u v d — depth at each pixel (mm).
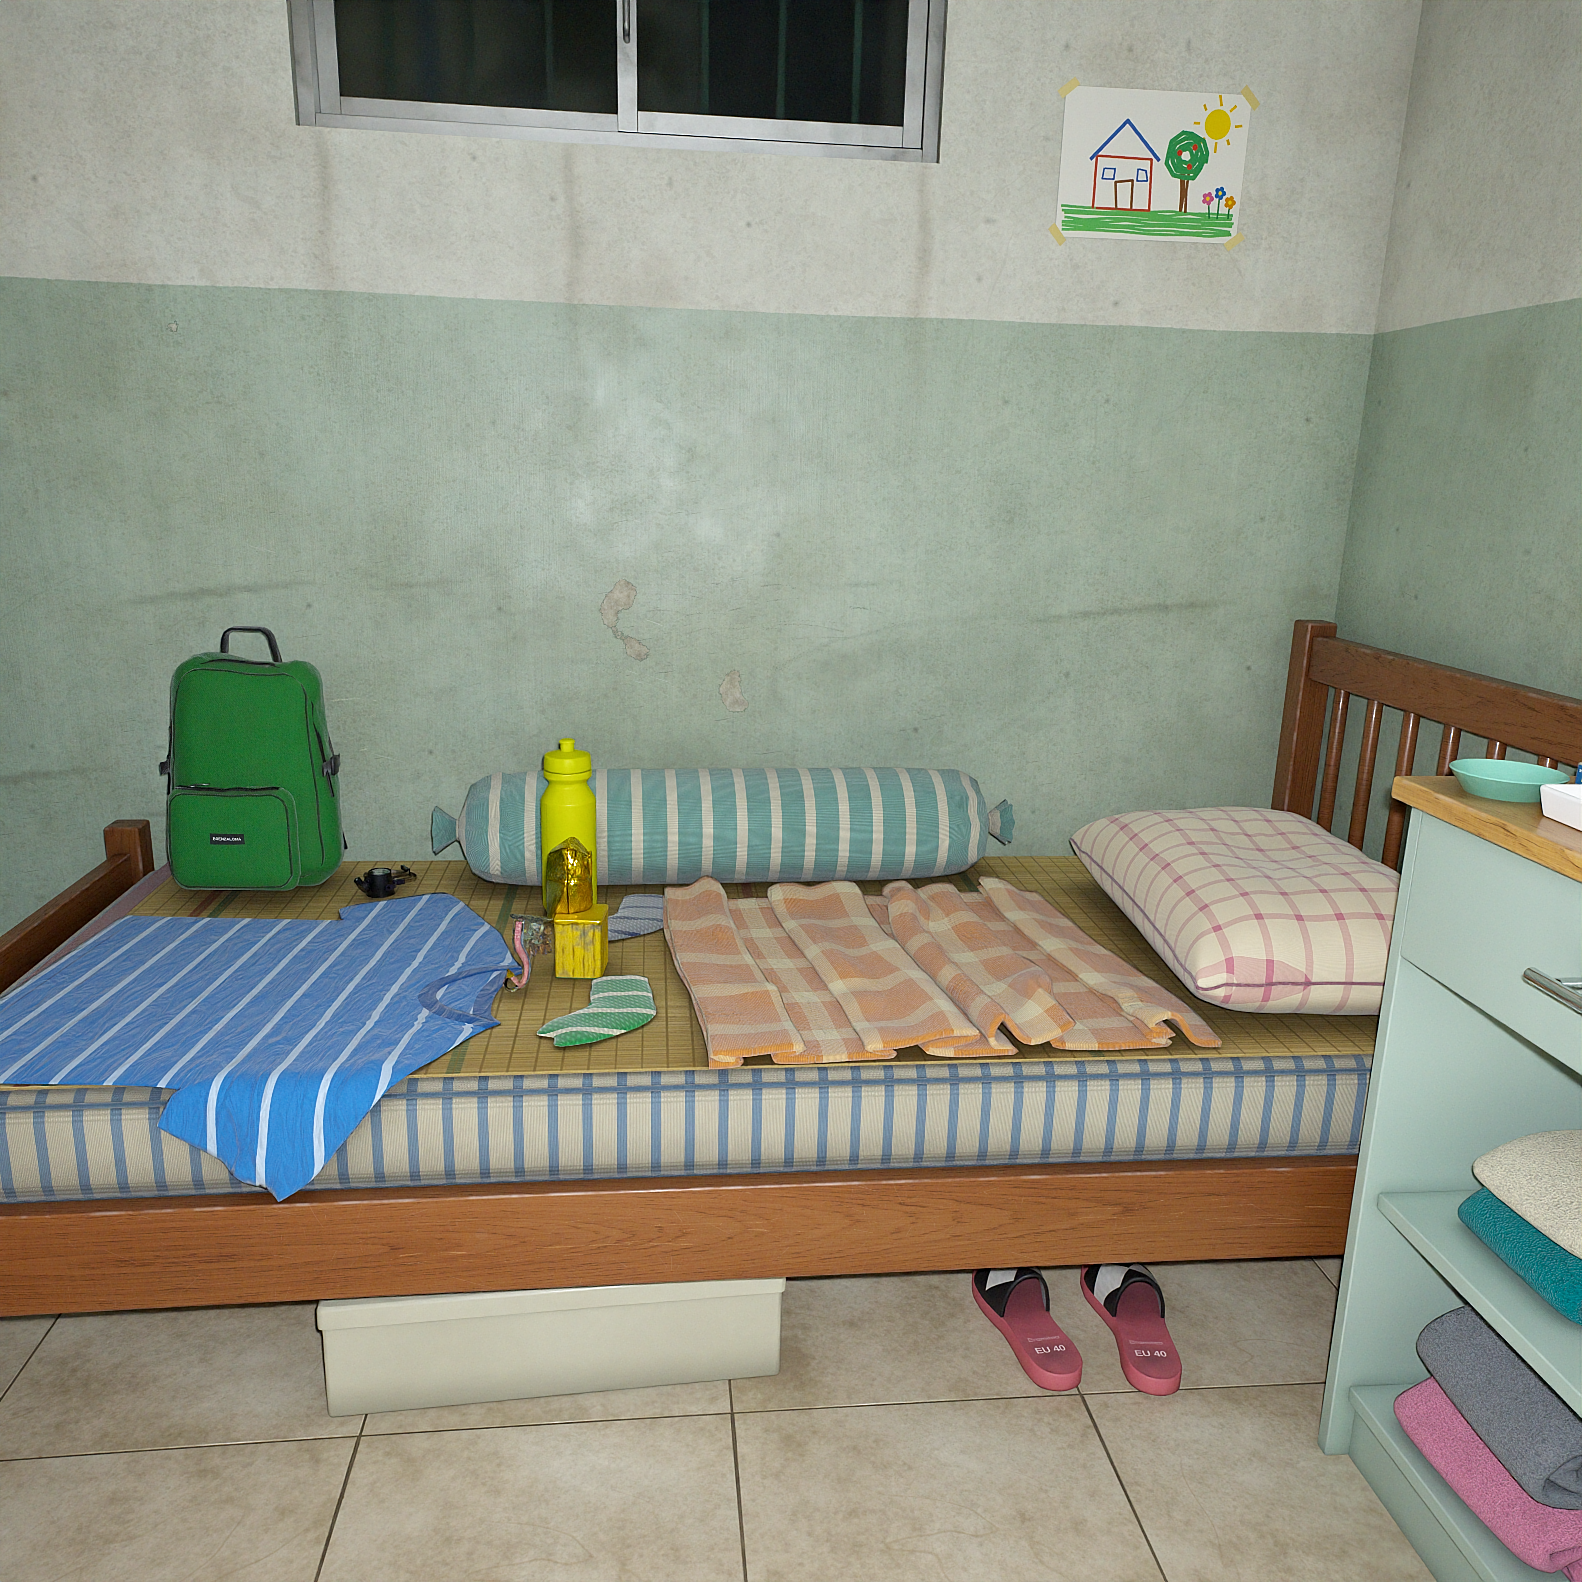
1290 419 2015
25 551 1864
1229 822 1739
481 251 1828
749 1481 1331
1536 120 1640
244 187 1776
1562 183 1592
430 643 1959
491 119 1834
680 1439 1384
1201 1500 1325
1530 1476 1125
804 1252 1346
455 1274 1308
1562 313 1590
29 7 1698
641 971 1568
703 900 1738
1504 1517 1168
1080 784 2133
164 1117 1249
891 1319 1586
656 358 1889
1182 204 1914
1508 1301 1146
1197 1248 1398
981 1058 1362
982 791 2117
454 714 1990
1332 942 1426
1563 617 1584
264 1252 1279
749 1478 1334
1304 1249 1414
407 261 1821
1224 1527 1293
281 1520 1271
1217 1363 1527
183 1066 1288
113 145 1747
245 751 1752
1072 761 2121
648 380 1896
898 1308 1606
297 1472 1329
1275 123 1901
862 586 2008
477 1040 1372
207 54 1732
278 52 1740
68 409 1823
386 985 1496
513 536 1932
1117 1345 1545
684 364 1896
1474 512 1753
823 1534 1268
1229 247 1937
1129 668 2090
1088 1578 1229
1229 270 1947
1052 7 1829
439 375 1863
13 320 1787
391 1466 1339
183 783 1759
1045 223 1901
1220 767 2152
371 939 1636
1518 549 1665
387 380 1857
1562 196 1592
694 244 1856
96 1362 1482
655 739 2035
